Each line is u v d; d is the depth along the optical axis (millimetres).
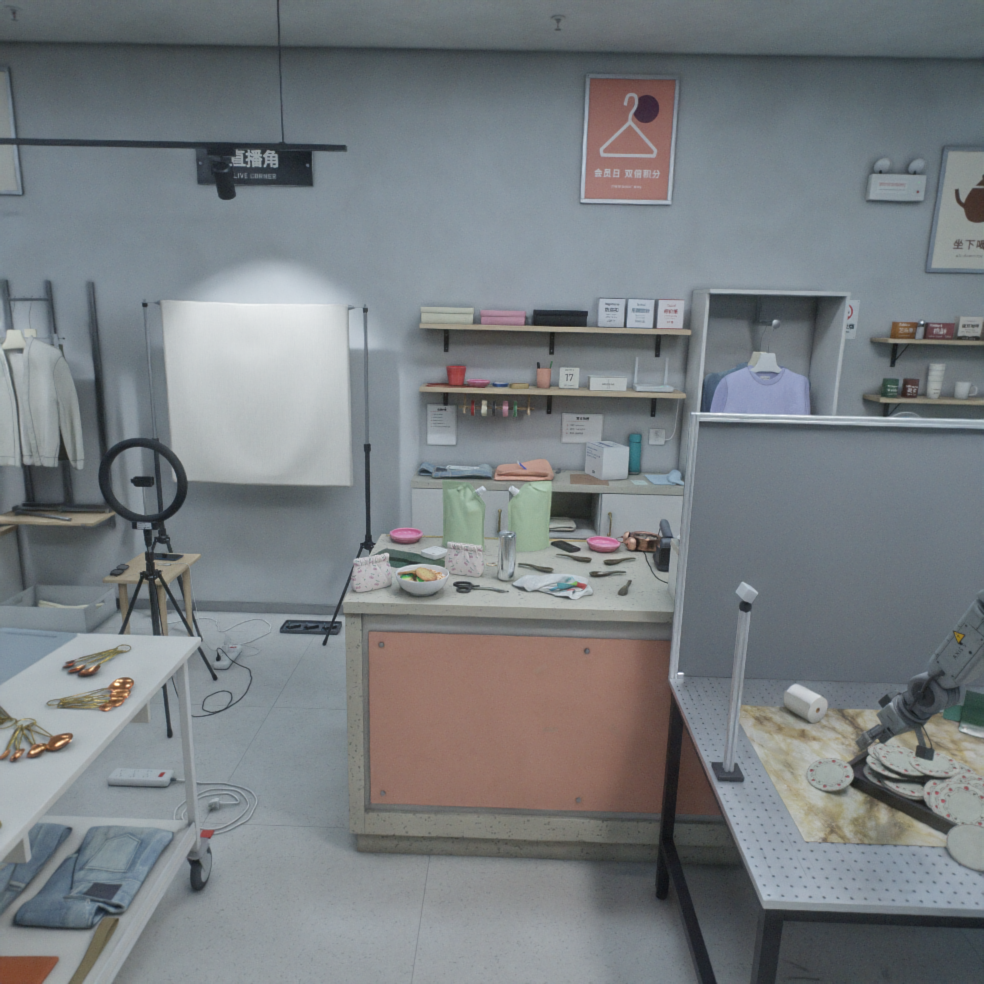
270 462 3980
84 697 1847
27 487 4348
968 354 4077
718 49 3704
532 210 3962
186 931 2210
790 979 2099
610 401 4178
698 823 2468
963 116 3814
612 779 2442
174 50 3828
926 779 1698
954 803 1601
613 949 2183
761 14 3261
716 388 3882
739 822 1606
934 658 1428
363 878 2431
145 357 4182
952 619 2184
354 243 4020
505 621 2338
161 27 3587
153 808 2743
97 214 4016
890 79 3783
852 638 2206
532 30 3512
